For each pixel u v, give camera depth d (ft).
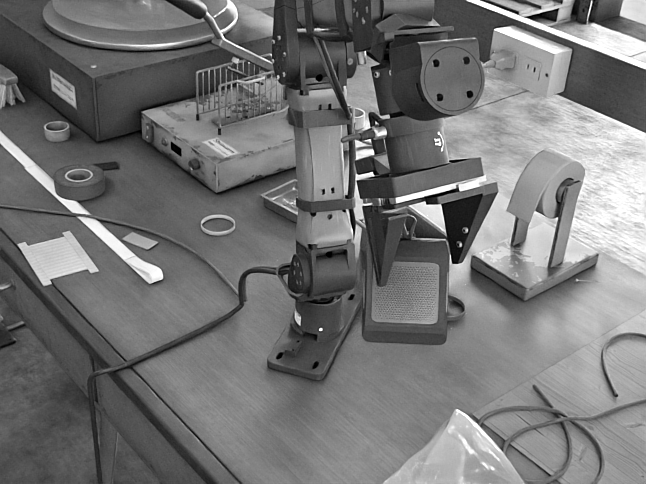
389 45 2.686
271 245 4.639
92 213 4.802
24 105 5.844
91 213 4.802
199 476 3.560
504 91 13.146
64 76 5.508
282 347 3.911
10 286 4.686
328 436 3.537
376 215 2.893
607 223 10.193
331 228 3.691
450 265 4.574
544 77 4.575
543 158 4.273
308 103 3.527
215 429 3.536
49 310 4.209
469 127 12.079
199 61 5.641
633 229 10.115
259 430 3.544
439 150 2.809
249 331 4.050
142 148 5.441
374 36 2.694
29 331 8.091
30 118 5.694
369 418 3.632
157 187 5.065
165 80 5.544
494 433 3.600
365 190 2.886
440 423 3.630
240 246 4.616
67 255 4.456
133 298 4.206
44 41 5.627
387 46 2.830
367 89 12.943
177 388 3.718
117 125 5.470
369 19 2.721
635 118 4.412
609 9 16.008
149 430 3.830
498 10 4.890
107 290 4.247
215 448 3.453
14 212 4.769
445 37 2.742
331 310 3.903
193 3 4.786
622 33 15.493
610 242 9.861
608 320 4.261
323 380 3.806
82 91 5.372
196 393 3.699
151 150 5.426
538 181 4.229
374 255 2.943
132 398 3.717
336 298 3.953
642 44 15.094
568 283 4.497
